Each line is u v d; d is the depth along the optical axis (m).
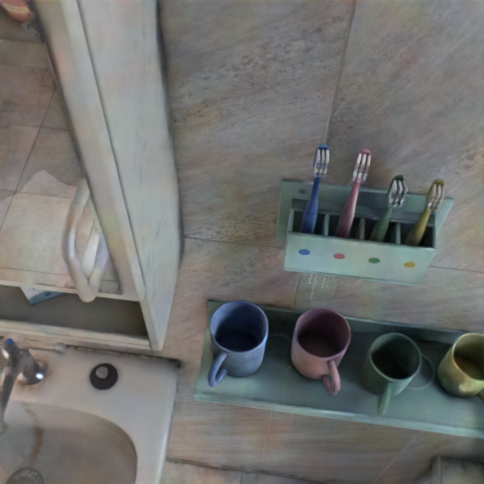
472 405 0.865
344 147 0.598
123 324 0.710
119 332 0.705
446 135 0.567
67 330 0.691
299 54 0.511
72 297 0.726
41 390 1.091
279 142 0.604
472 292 0.796
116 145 0.414
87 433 1.159
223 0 0.477
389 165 0.612
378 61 0.507
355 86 0.532
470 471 1.392
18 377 1.097
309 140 0.596
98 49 0.352
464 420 0.854
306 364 0.840
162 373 1.111
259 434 1.473
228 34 0.503
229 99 0.564
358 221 0.659
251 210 0.706
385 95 0.536
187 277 0.861
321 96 0.547
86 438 1.169
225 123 0.591
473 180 0.614
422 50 0.492
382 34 0.484
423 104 0.539
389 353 0.886
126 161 0.445
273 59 0.519
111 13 0.368
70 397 1.086
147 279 0.573
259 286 0.856
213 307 0.915
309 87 0.540
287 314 0.903
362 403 0.864
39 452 1.171
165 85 0.548
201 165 0.649
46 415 1.129
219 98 0.565
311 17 0.480
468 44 0.482
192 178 0.670
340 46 0.499
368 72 0.518
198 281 0.866
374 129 0.573
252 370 0.871
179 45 0.519
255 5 0.477
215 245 0.780
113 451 1.159
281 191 0.660
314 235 0.641
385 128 0.570
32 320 0.711
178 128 0.606
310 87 0.540
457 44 0.483
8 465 1.160
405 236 0.671
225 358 0.825
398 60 0.503
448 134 0.566
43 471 1.155
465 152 0.583
